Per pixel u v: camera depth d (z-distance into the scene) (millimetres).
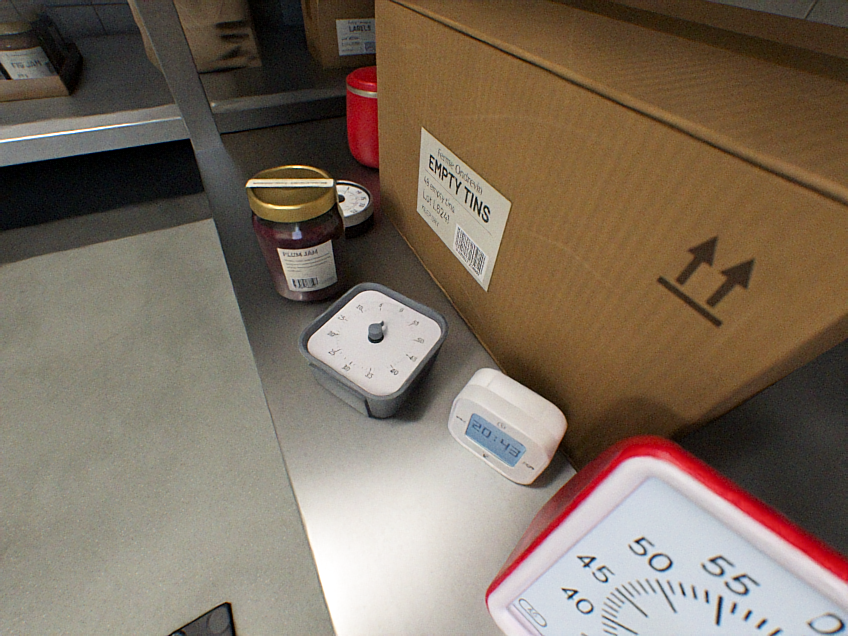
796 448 258
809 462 252
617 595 149
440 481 235
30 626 330
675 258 140
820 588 100
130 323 564
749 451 255
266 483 418
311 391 274
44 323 558
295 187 280
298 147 540
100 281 622
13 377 496
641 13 252
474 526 218
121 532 381
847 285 100
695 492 113
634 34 209
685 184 129
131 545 374
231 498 406
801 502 234
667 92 142
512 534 216
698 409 150
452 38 221
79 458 429
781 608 114
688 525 125
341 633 184
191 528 386
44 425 453
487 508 225
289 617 341
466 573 203
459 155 252
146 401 479
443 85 244
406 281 357
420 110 281
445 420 262
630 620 148
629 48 187
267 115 654
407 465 240
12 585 349
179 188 825
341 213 303
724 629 126
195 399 484
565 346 213
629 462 124
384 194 411
